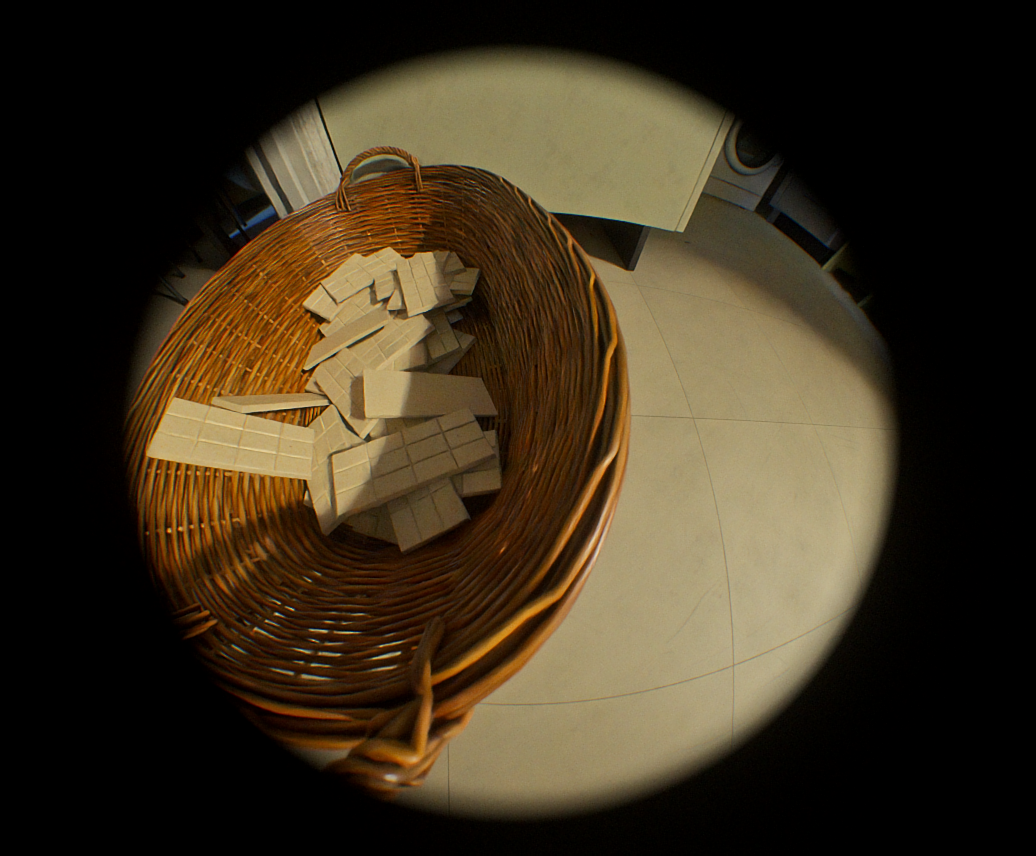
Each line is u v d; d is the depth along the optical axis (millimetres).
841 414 299
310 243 267
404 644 74
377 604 112
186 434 115
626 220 342
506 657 53
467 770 129
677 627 186
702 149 211
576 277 125
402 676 53
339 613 101
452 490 181
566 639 188
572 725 150
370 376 210
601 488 73
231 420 150
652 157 241
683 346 344
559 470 104
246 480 163
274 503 178
